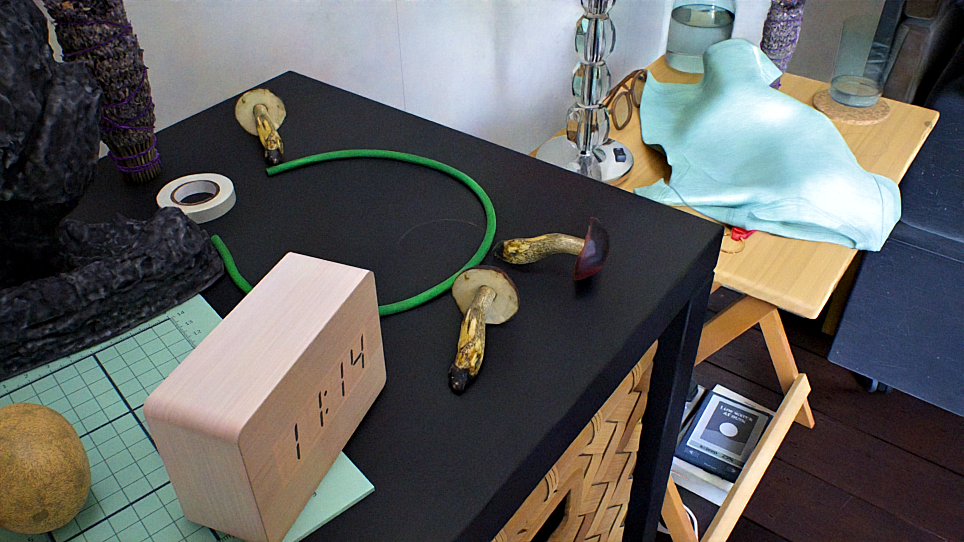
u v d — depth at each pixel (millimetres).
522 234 474
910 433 1327
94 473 337
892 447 1304
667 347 514
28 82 336
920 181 1103
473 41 973
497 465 342
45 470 291
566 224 481
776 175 821
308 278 328
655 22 1394
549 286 435
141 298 406
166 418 272
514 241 441
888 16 1014
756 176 839
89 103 361
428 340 403
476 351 377
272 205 501
